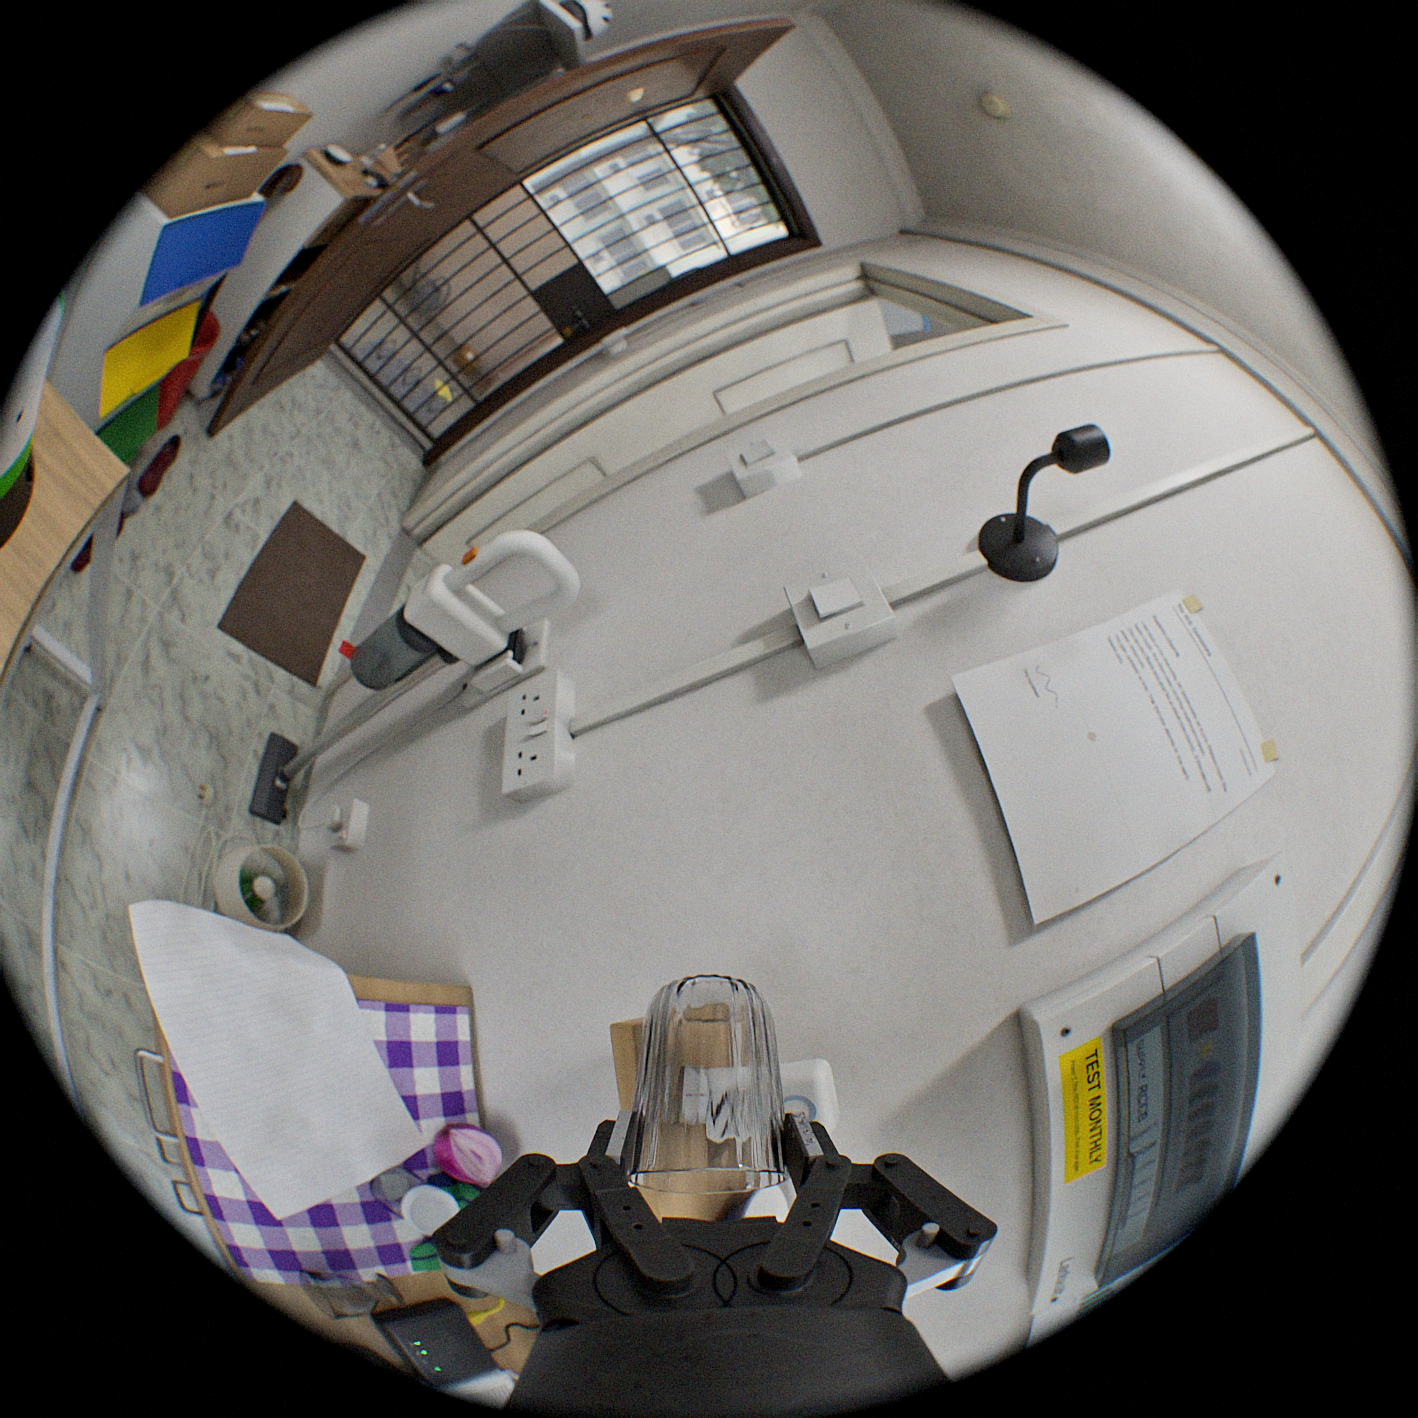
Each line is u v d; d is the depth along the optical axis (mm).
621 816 448
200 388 629
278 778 840
